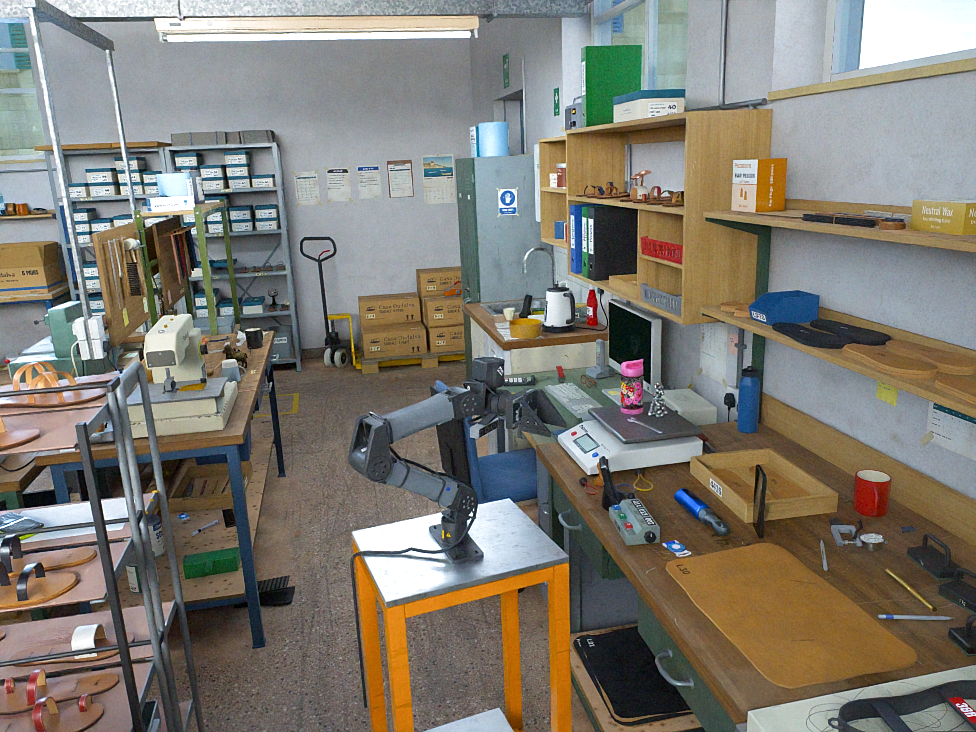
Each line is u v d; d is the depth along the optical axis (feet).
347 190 23.015
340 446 16.371
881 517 6.187
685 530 6.117
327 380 21.476
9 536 4.599
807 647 4.602
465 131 23.297
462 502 5.680
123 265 11.998
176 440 8.697
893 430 6.581
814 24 7.793
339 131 22.557
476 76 22.206
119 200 21.808
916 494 6.211
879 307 6.609
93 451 8.499
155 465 5.558
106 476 11.712
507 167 15.445
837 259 7.098
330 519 13.003
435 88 22.810
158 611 5.224
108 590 4.316
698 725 7.080
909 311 6.266
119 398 4.822
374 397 19.714
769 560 5.590
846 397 7.157
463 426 9.855
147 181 20.618
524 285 16.133
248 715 8.414
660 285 9.536
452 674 8.938
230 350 11.500
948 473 6.018
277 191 21.163
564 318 12.847
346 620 10.093
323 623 10.049
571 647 8.285
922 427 6.245
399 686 5.324
